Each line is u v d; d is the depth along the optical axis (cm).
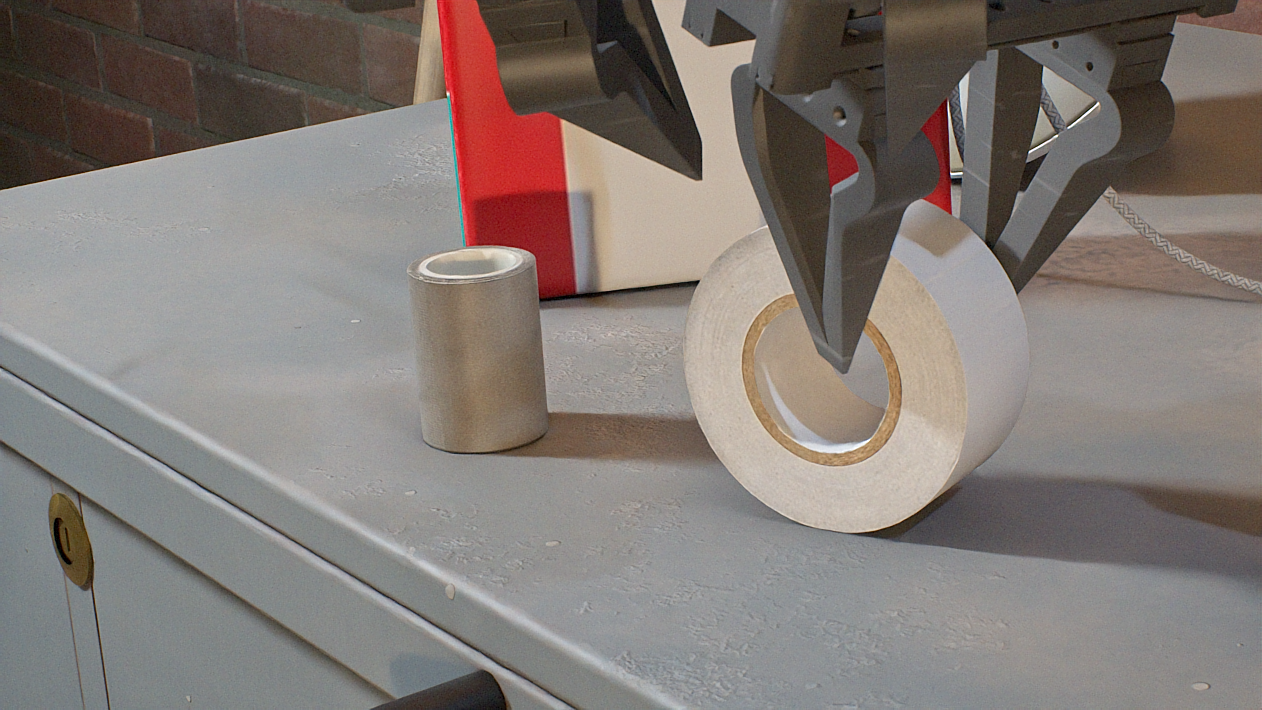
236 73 234.5
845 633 59.0
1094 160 61.7
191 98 243.8
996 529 64.3
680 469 69.8
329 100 220.4
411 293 71.7
